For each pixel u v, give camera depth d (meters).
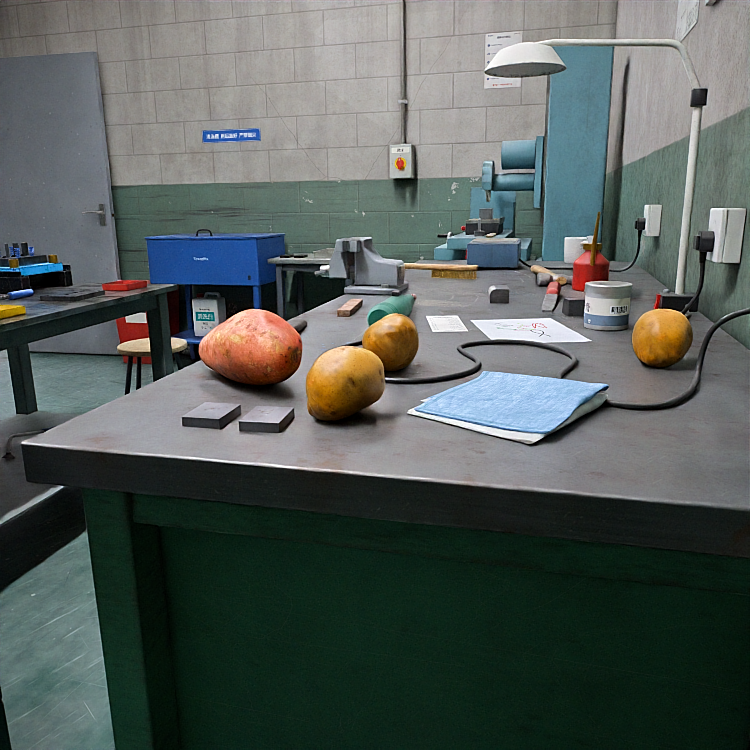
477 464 0.551
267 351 0.733
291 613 0.689
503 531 0.518
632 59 2.791
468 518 0.523
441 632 0.650
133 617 0.673
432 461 0.559
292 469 0.552
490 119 3.974
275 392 0.770
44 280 2.604
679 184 1.624
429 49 3.967
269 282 4.195
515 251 2.070
